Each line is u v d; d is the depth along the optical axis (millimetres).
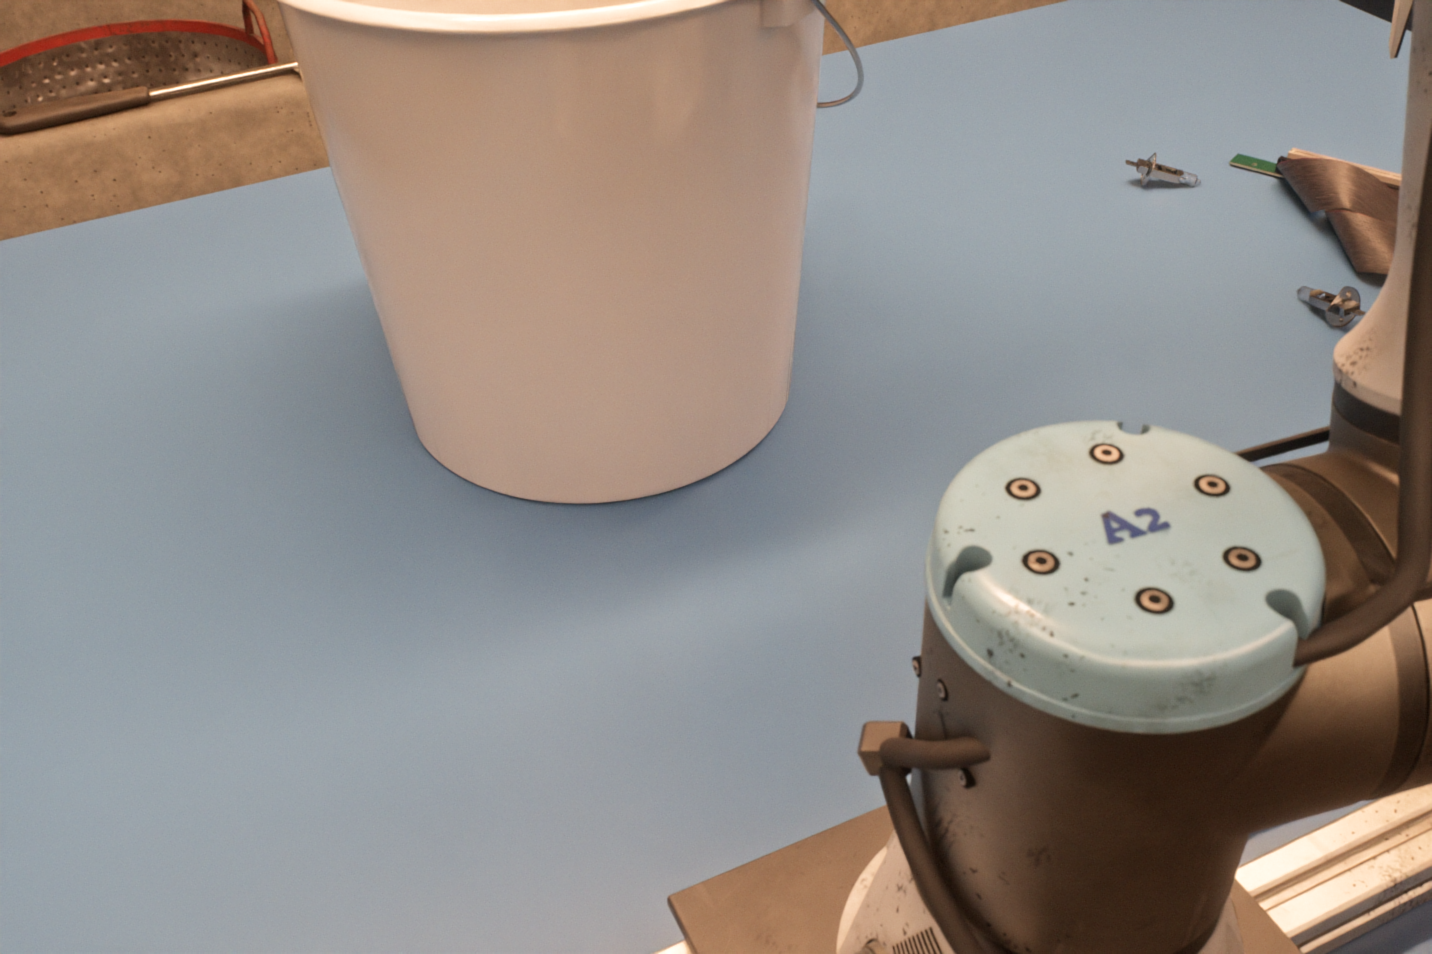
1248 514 325
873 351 812
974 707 325
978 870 355
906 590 656
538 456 691
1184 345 806
